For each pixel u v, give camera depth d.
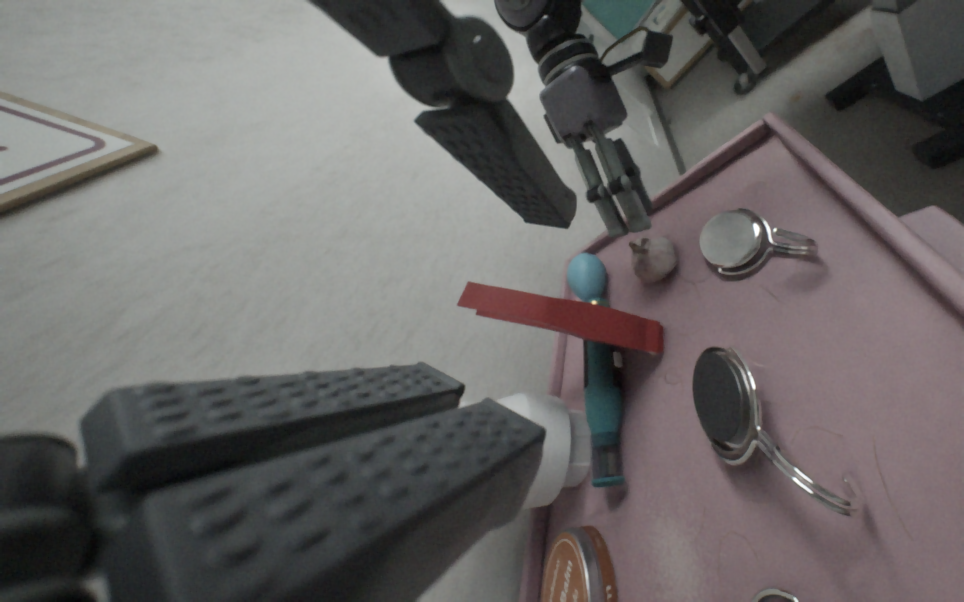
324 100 0.394
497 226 0.465
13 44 0.238
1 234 0.187
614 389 0.240
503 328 0.372
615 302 0.325
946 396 0.114
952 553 0.098
